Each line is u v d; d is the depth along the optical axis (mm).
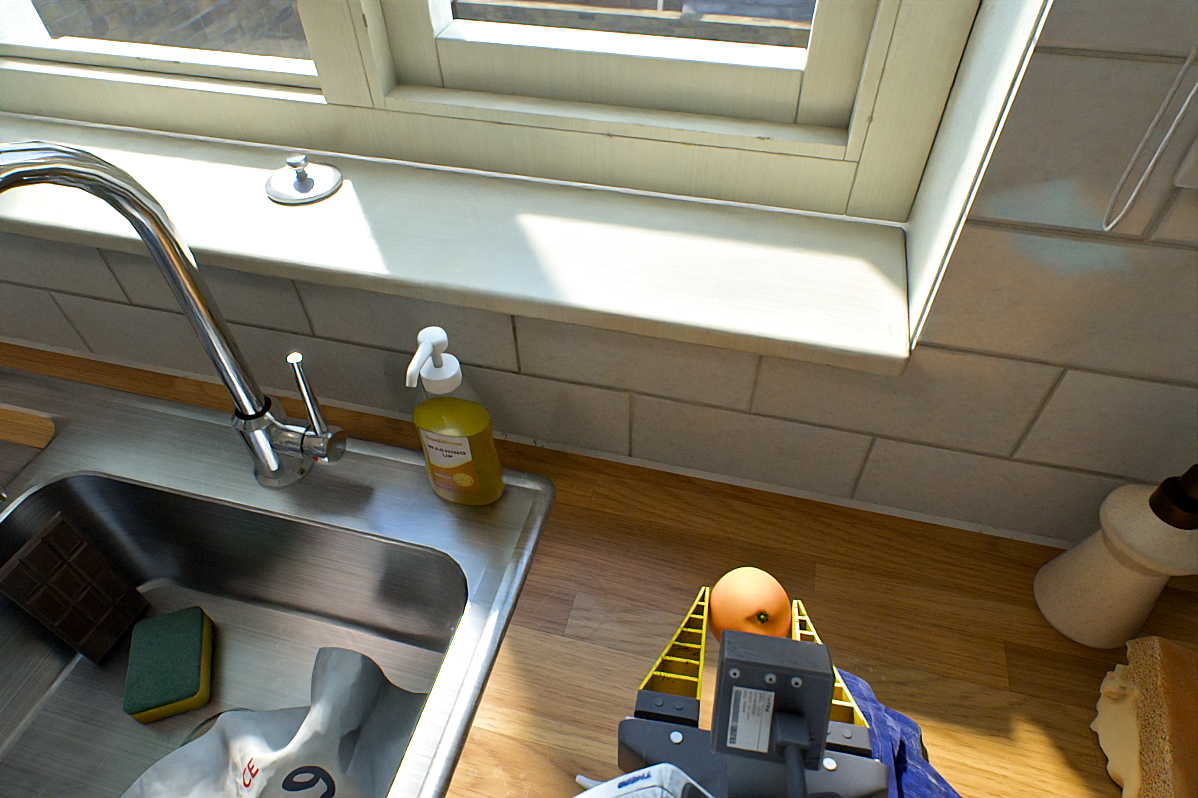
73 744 680
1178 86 341
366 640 746
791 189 613
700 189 634
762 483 659
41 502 681
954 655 551
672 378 596
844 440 596
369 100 655
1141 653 499
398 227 617
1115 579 505
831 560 609
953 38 503
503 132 644
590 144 631
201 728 687
